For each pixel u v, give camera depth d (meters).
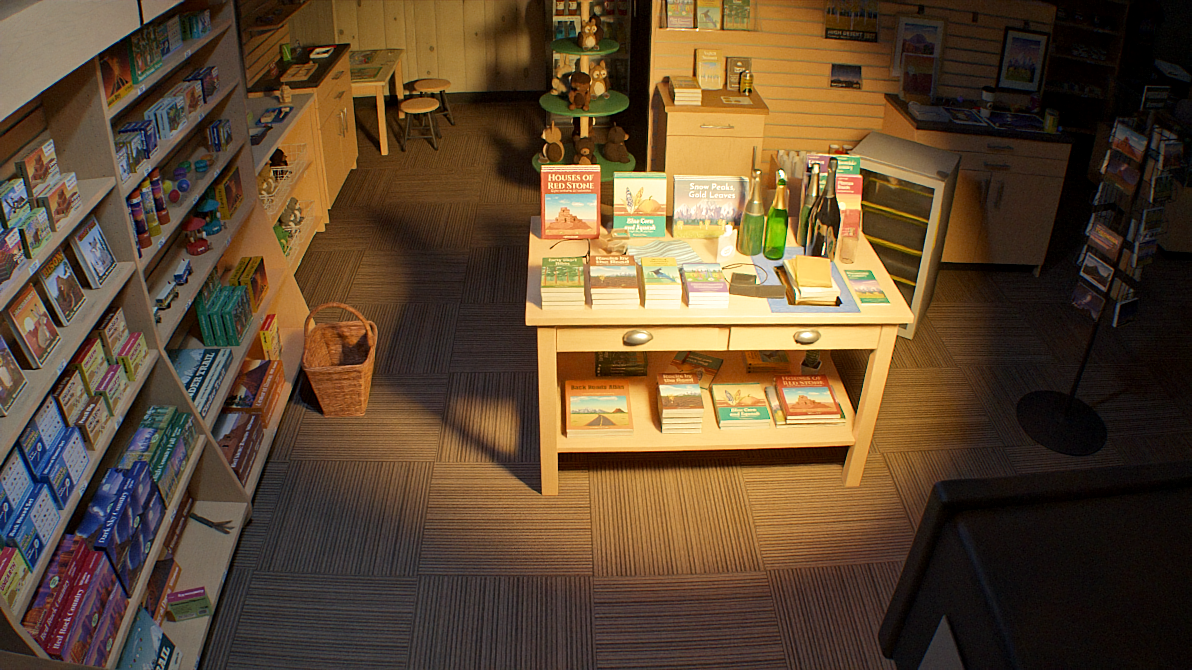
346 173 5.593
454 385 3.885
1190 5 6.377
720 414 3.287
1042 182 4.398
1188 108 4.638
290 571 2.961
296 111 4.440
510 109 6.950
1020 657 0.172
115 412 2.385
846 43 4.489
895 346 4.143
